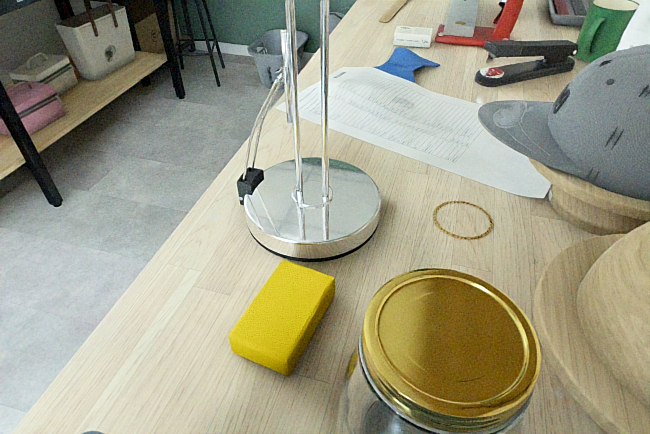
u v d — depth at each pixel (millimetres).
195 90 2798
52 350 1439
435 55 898
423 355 222
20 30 2410
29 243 1800
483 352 223
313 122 706
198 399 371
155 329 422
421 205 553
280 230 477
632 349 283
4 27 2326
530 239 508
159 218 1906
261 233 483
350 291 454
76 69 2432
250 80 2901
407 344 226
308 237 469
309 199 511
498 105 540
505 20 903
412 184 585
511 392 206
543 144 479
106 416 362
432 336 230
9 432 1252
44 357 1421
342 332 418
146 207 1960
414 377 213
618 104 423
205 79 2915
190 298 448
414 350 224
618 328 292
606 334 301
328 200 510
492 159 625
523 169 607
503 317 238
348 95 743
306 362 395
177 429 353
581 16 981
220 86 2839
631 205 428
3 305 1574
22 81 2087
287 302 409
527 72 801
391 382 210
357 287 457
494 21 1017
